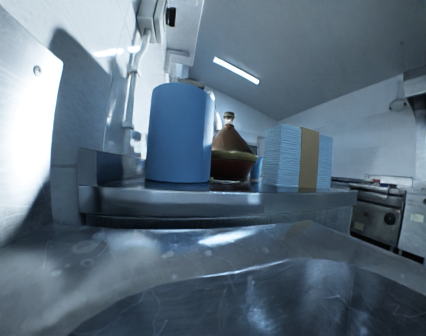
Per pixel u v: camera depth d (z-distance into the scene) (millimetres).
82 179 162
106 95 223
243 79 3318
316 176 386
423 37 745
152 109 293
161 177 280
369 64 1583
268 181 404
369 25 1107
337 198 313
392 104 1576
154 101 288
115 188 177
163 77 819
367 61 1561
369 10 958
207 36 2345
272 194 249
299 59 2200
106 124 238
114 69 234
